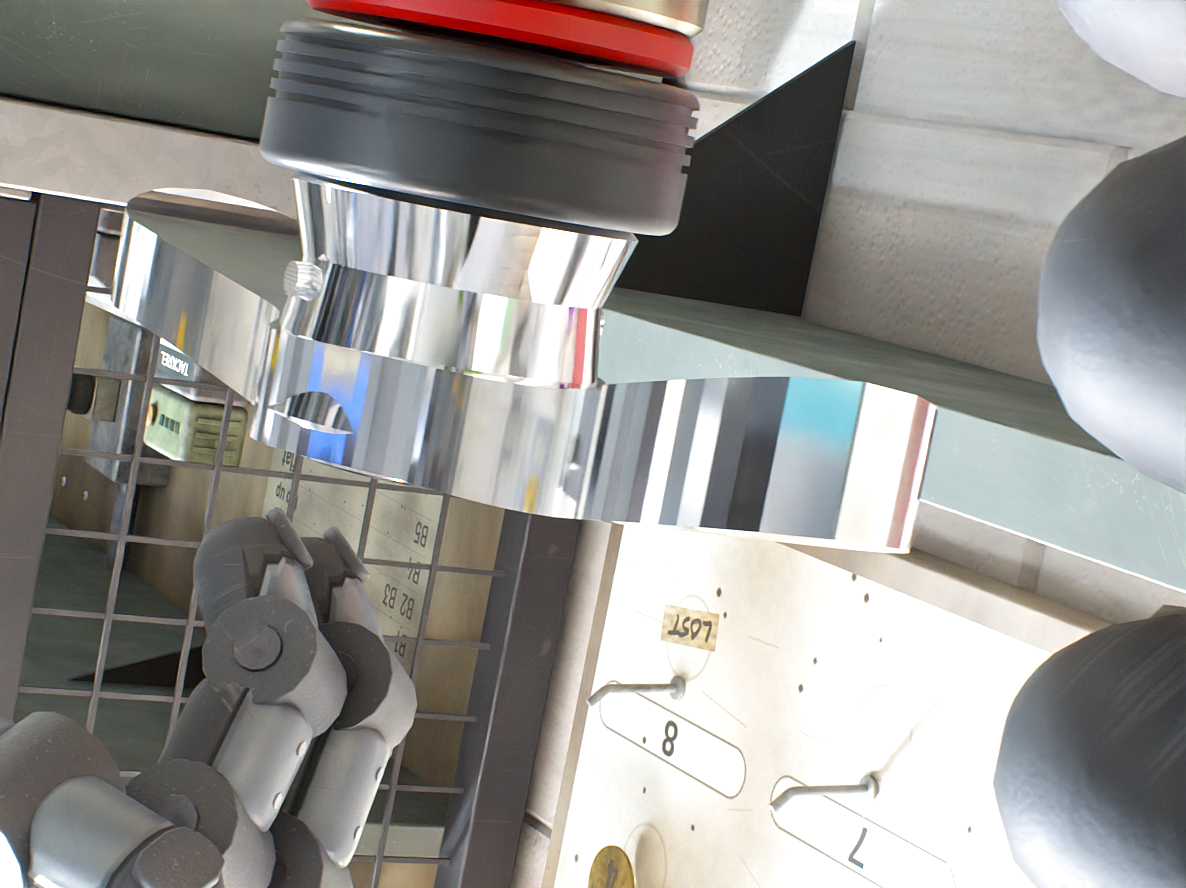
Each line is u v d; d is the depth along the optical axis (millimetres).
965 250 1154
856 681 1135
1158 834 112
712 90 1359
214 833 332
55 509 2173
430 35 217
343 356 213
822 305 1246
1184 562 739
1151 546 751
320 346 214
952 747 1072
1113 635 118
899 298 1192
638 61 212
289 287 219
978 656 1064
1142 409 109
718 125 1346
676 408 169
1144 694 114
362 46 209
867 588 1136
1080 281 110
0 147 1196
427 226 210
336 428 213
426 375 207
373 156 208
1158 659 116
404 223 211
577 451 179
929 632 1094
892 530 174
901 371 987
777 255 1243
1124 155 1074
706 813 1227
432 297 212
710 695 1235
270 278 254
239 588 349
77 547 2043
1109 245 110
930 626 1094
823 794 1105
